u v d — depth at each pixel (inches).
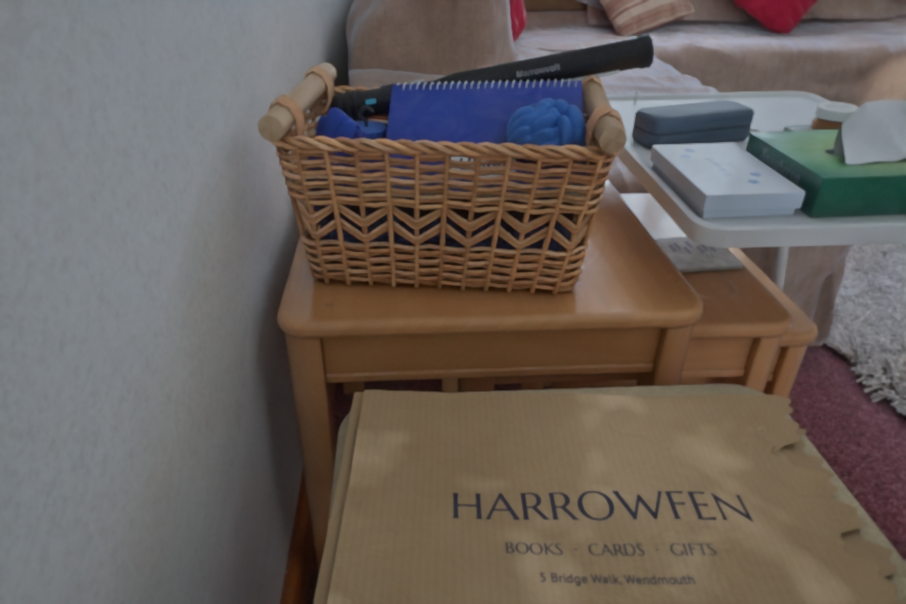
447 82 29.32
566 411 24.02
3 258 10.95
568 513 20.17
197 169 21.10
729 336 30.95
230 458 24.09
